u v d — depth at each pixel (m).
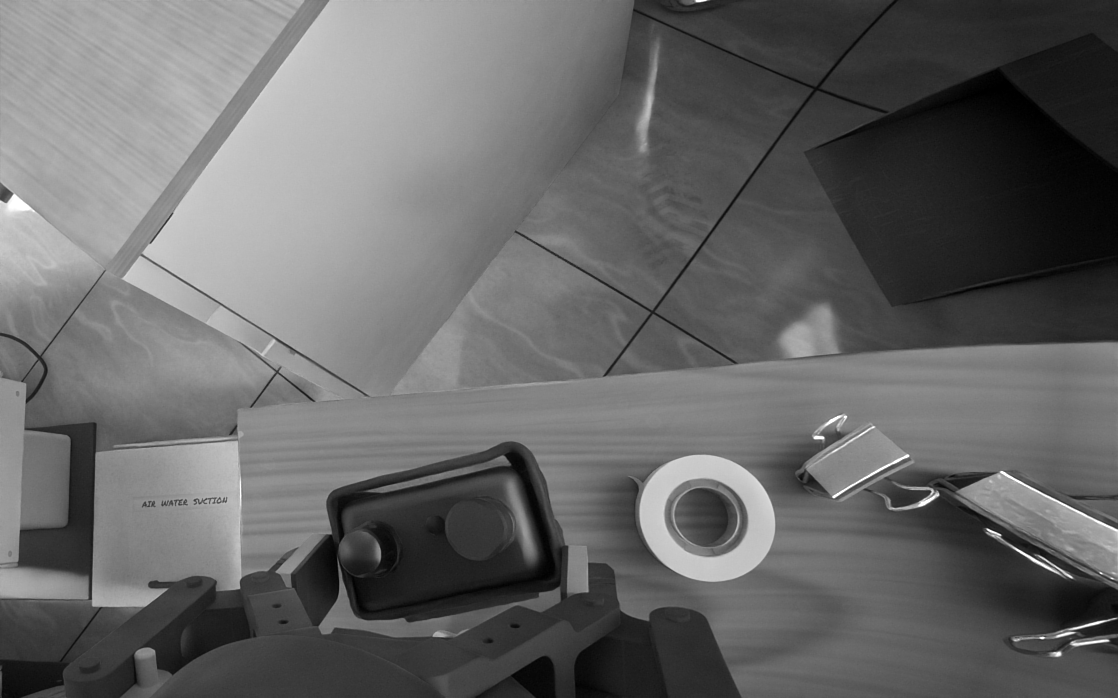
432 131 0.678
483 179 0.873
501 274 1.136
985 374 0.317
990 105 0.977
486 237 1.035
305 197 0.567
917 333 0.940
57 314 1.401
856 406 0.326
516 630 0.154
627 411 0.358
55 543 1.276
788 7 1.082
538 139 0.948
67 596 1.245
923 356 0.323
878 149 0.998
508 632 0.154
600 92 1.046
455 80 0.651
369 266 0.757
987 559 0.305
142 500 1.079
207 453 1.062
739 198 1.046
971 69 0.995
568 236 1.115
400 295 0.894
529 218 1.141
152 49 0.458
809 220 1.008
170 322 1.314
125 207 0.438
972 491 0.293
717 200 1.055
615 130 1.128
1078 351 0.313
